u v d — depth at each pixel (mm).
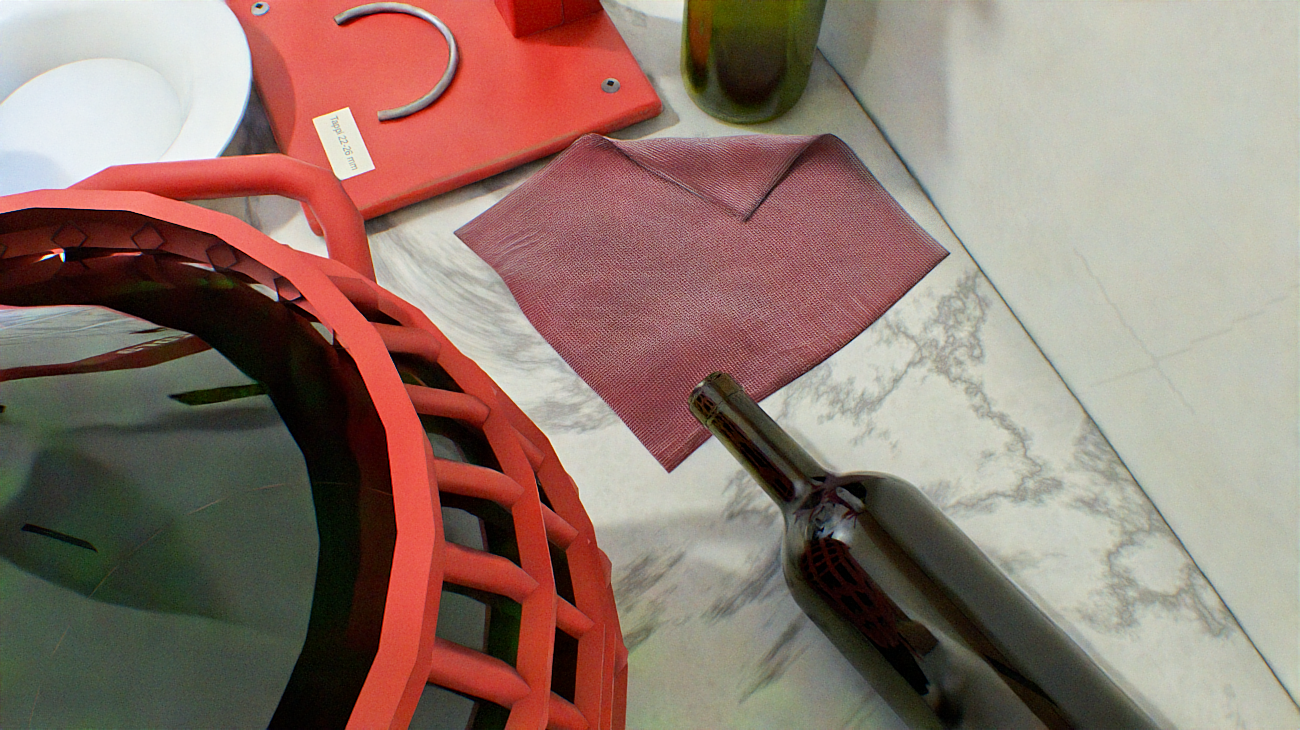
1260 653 471
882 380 529
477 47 613
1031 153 489
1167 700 456
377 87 597
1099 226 463
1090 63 429
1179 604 476
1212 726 450
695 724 449
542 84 600
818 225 574
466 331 540
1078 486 503
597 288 552
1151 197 426
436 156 574
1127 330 473
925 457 509
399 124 585
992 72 493
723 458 508
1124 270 459
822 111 614
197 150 545
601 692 286
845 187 586
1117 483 504
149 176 327
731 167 584
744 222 573
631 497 497
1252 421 420
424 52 611
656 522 491
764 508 496
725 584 478
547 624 239
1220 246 401
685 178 582
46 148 582
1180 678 460
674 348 530
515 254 560
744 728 448
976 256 568
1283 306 382
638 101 595
